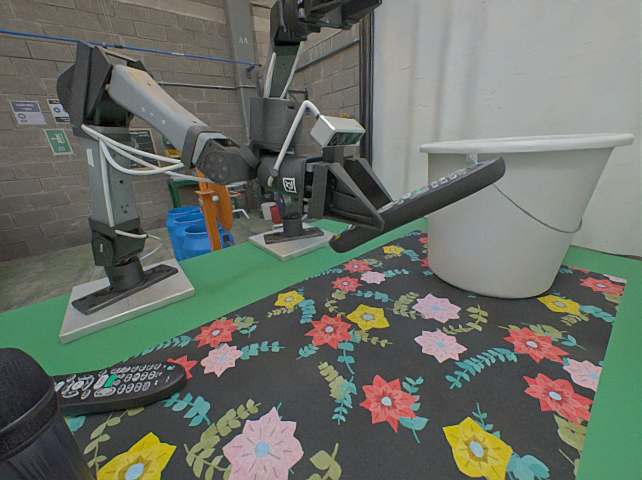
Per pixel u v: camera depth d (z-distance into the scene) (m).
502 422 0.269
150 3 3.623
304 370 0.348
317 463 0.246
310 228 0.824
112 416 0.304
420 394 0.304
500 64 0.680
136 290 0.546
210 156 0.373
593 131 0.584
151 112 0.374
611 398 0.289
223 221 1.476
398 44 0.885
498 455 0.242
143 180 4.079
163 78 3.923
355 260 0.657
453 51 0.753
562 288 0.486
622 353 0.345
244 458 0.253
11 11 2.926
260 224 4.207
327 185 0.297
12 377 0.146
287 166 0.349
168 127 0.377
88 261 3.174
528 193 0.375
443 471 0.234
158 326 0.463
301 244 0.748
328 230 0.907
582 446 0.245
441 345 0.373
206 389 0.330
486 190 0.400
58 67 3.245
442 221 0.484
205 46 4.155
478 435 0.259
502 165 0.256
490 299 0.468
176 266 0.660
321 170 0.290
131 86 0.367
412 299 0.483
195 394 0.324
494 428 0.263
